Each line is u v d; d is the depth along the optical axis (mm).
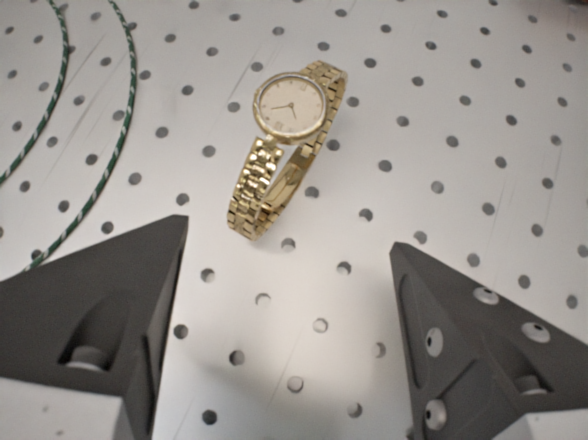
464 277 102
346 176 187
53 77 204
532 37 212
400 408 158
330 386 161
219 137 192
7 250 176
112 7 215
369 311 169
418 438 86
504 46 210
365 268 175
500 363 75
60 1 220
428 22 214
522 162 189
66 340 57
